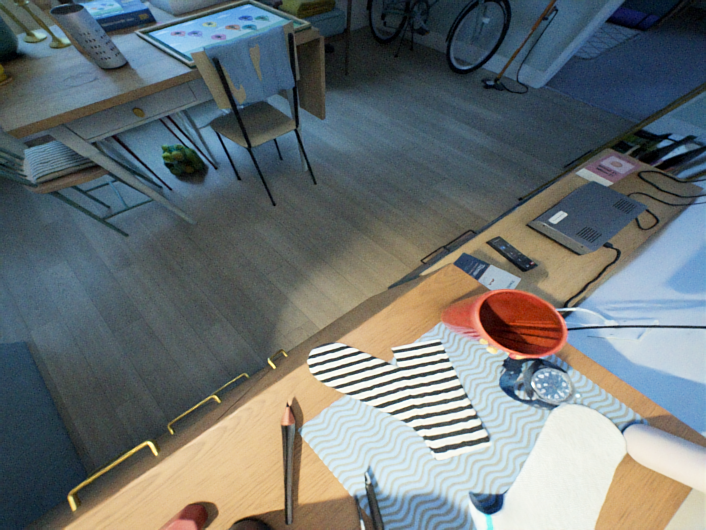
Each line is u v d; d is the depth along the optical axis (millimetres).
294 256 1215
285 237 1266
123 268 1203
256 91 731
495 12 1667
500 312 253
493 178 1421
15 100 621
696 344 348
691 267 495
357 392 254
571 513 210
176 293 1139
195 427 342
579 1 1395
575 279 631
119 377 983
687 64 1912
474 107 1720
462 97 1774
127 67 683
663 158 930
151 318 1088
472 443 230
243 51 628
